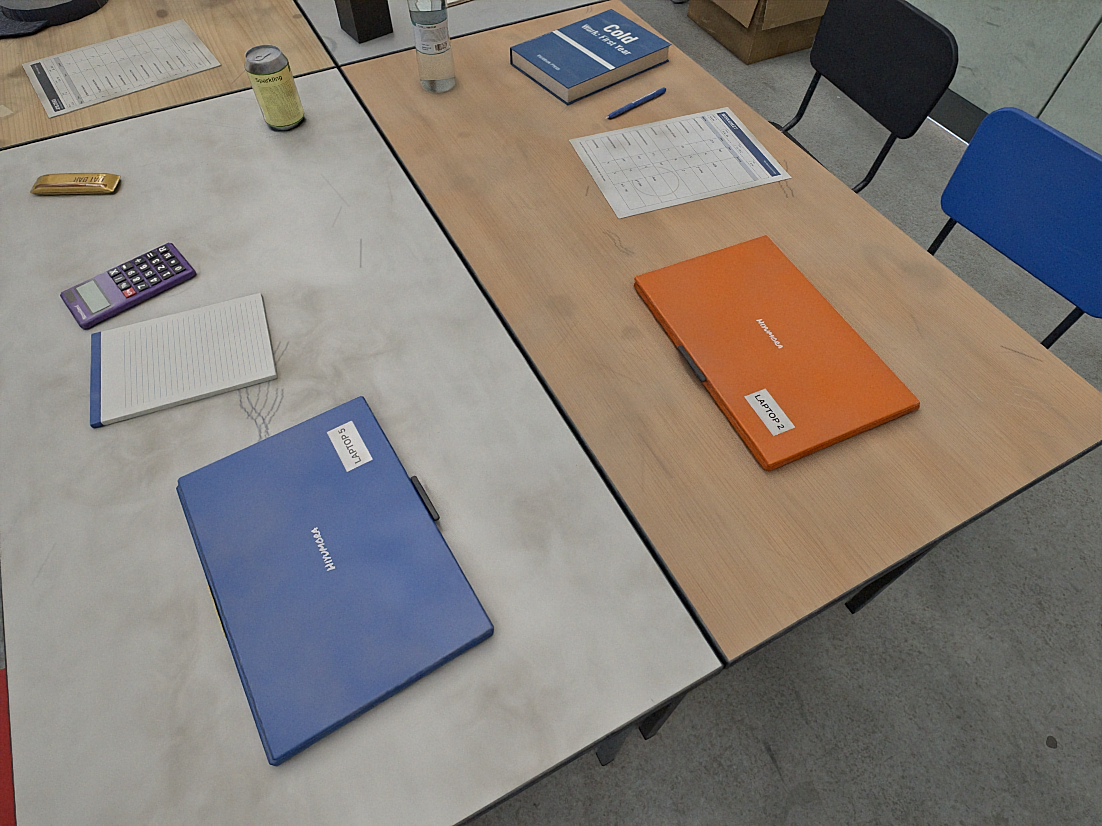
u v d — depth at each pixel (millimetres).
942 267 945
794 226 992
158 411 794
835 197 1032
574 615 659
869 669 1333
